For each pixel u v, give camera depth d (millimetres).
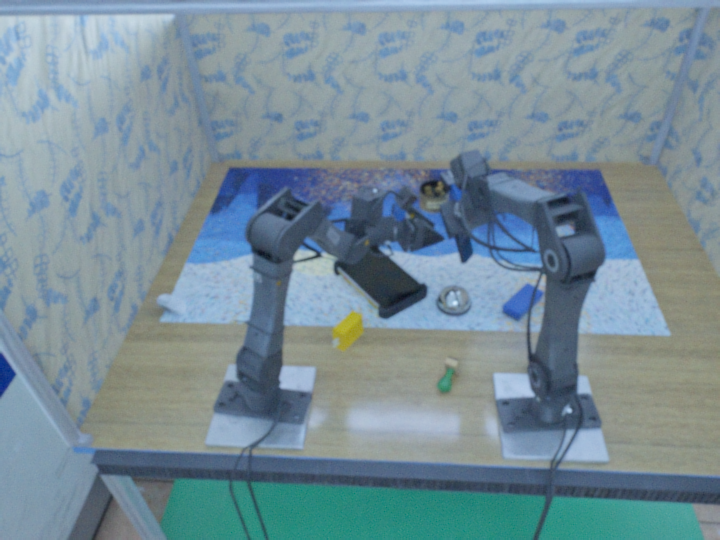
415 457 1096
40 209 1032
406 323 1349
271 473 1095
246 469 1093
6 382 1295
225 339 1333
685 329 1307
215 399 1210
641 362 1243
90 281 1198
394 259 1519
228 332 1349
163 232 1546
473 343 1298
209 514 1551
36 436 1408
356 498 1569
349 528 1509
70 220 1123
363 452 1107
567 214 944
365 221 1232
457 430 1135
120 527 1765
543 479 1058
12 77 955
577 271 900
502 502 1546
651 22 1548
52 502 1480
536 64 1643
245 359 1093
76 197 1142
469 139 1813
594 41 1590
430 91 1717
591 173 1784
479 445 1110
